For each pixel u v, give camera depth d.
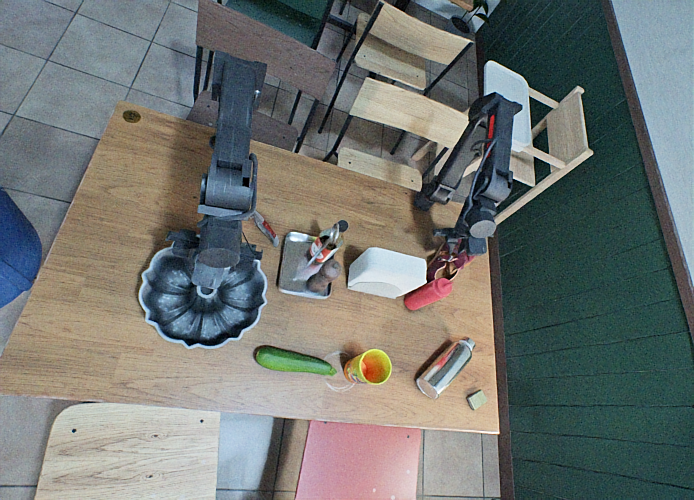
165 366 0.831
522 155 1.929
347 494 1.148
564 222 1.854
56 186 1.560
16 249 1.225
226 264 0.609
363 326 1.044
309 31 1.793
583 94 1.932
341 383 0.966
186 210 0.971
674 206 1.409
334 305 1.034
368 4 2.778
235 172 0.569
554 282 1.825
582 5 2.090
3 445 1.234
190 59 2.025
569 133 1.738
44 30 1.777
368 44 1.921
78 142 1.654
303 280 1.021
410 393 1.027
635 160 1.583
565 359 1.669
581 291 1.675
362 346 1.023
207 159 1.043
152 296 0.842
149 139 1.000
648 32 1.686
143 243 0.904
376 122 2.381
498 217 2.145
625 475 1.340
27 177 1.532
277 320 0.961
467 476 1.789
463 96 2.819
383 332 1.061
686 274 1.300
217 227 0.579
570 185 1.872
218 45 1.294
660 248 1.409
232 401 0.857
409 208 1.254
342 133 1.529
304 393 0.923
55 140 1.622
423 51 1.719
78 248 0.848
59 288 0.808
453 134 1.535
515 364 1.931
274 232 1.043
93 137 1.687
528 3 2.573
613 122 1.727
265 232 1.014
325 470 1.149
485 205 0.911
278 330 0.953
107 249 0.869
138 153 0.976
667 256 1.380
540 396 1.744
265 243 1.021
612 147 1.701
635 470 1.315
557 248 1.857
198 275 0.628
